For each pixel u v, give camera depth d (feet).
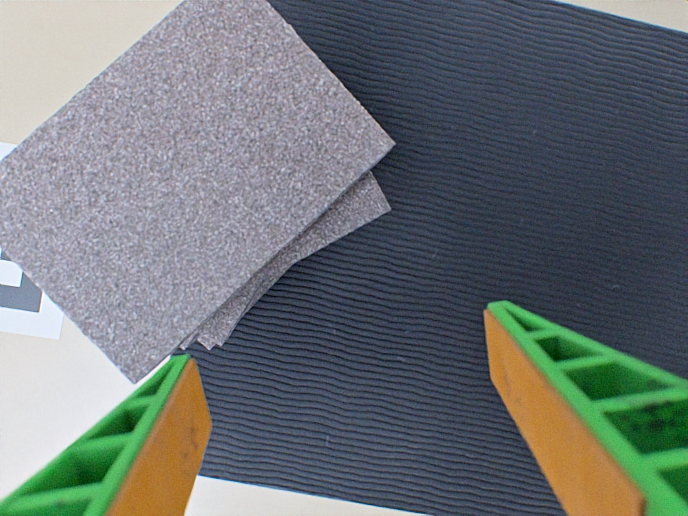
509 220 1.084
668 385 0.270
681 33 1.116
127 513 0.263
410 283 1.068
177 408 0.354
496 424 1.077
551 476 0.309
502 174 1.084
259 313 1.045
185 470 0.350
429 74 1.075
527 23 1.092
